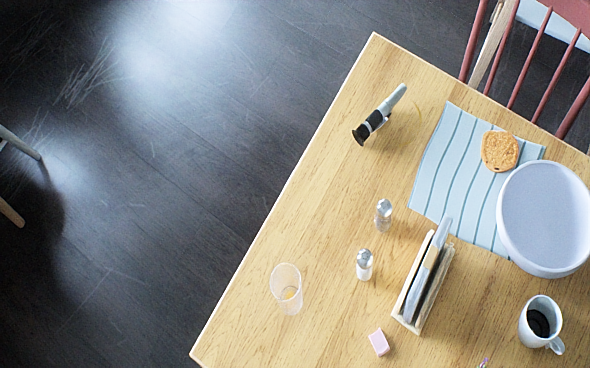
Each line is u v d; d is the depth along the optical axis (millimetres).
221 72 2360
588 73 2167
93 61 2462
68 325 2018
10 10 2641
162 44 2453
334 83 2278
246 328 1186
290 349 1159
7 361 1991
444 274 1171
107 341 1980
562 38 1599
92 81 2421
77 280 2080
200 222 2114
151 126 2299
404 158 1292
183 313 1989
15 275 2116
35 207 2218
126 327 1992
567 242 1147
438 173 1268
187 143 2249
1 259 2148
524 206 1194
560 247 1154
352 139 1325
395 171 1283
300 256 1232
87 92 2402
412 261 1200
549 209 1184
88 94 2398
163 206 2156
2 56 2538
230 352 1170
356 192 1274
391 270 1198
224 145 2226
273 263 1233
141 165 2235
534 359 1097
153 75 2395
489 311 1142
